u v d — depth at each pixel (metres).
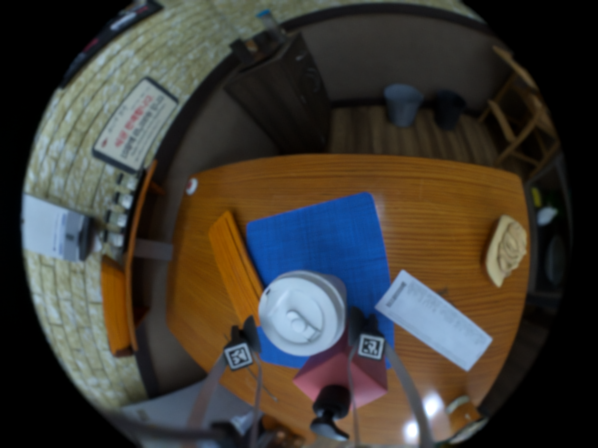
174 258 0.489
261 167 0.386
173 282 0.467
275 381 0.243
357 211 0.265
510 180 0.127
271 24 0.410
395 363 0.062
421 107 0.887
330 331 0.115
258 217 0.352
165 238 0.528
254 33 0.561
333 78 0.922
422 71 0.577
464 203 0.183
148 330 0.399
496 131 0.521
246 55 0.477
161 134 0.438
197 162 0.631
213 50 0.475
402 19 0.269
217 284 0.364
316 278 0.144
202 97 0.537
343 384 0.099
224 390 0.540
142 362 0.304
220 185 0.444
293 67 0.552
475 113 0.600
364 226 0.254
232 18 0.408
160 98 0.372
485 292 0.132
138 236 0.405
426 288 0.189
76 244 0.149
